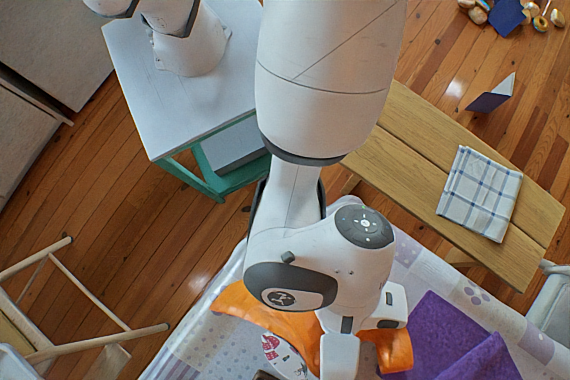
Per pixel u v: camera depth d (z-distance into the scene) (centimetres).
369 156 107.6
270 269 39.8
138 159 154.8
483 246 102.0
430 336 69.0
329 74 23.9
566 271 95.6
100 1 43.0
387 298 48.7
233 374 68.5
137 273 145.5
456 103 158.2
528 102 158.4
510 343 68.1
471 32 165.7
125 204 151.1
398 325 47.6
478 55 163.1
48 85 127.4
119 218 150.0
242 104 76.8
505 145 154.3
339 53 23.0
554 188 150.2
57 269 145.7
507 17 162.5
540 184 150.6
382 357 64.5
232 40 79.9
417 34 165.3
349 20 21.8
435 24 166.4
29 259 112.5
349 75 24.0
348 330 46.9
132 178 153.2
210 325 69.5
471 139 108.4
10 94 115.0
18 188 153.0
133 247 147.6
